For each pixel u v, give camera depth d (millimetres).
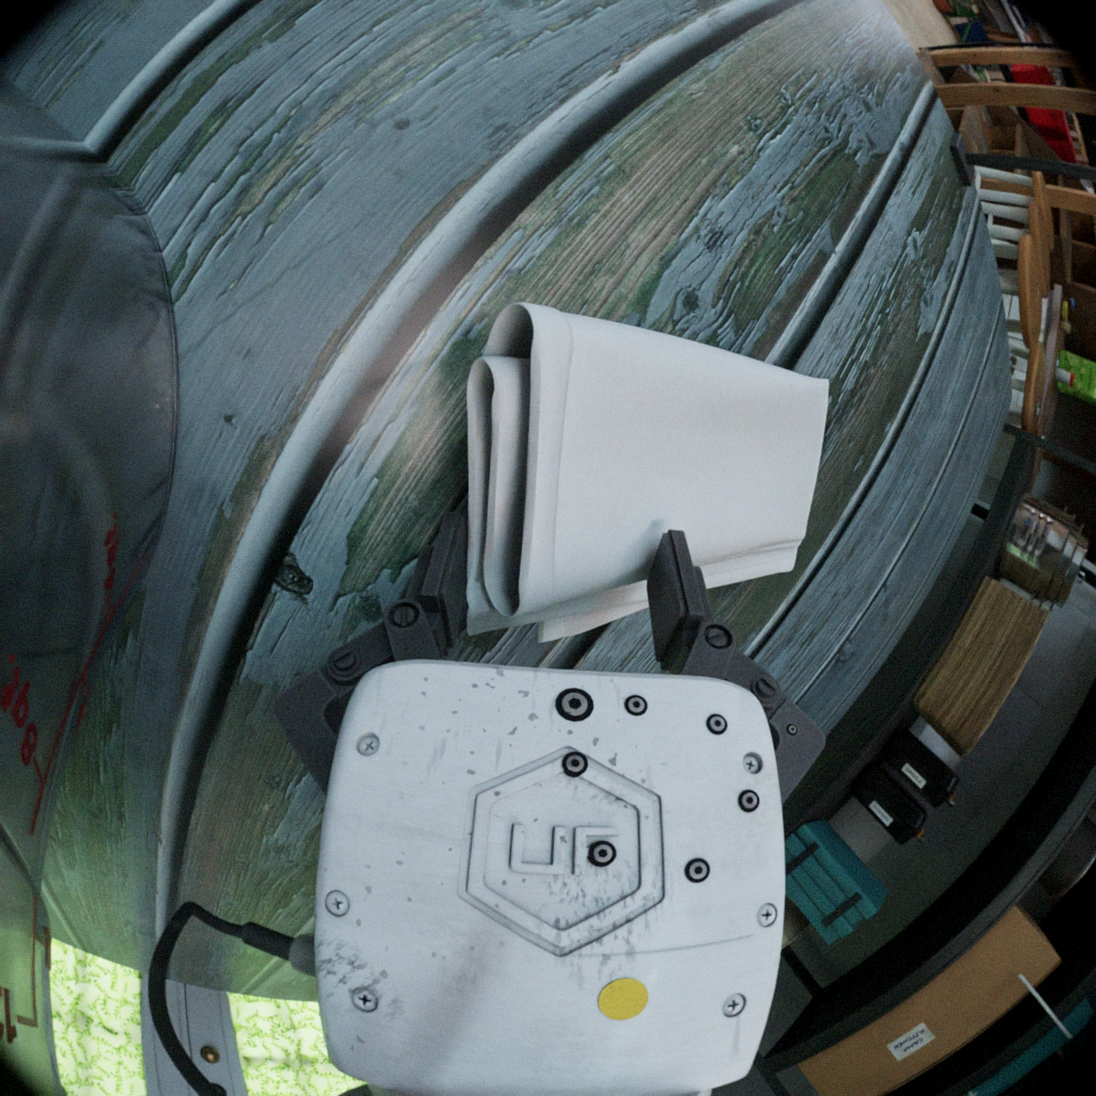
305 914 327
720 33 109
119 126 55
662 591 150
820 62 124
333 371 155
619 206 159
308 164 109
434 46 94
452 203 139
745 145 155
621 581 162
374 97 101
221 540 165
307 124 98
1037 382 617
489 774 80
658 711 91
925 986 366
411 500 192
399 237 139
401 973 50
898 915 829
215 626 179
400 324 157
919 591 511
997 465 1084
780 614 345
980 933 341
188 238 104
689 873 66
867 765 979
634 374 132
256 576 178
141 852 217
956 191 212
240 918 301
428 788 77
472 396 140
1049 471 1434
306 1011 788
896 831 771
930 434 344
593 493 144
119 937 263
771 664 379
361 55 86
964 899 579
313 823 263
